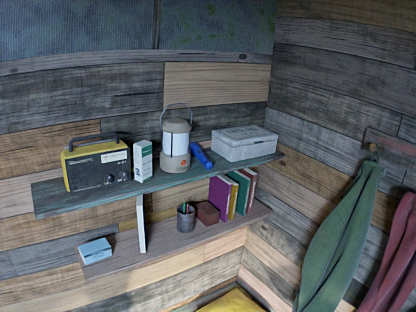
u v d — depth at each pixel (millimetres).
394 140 813
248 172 1230
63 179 854
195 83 1048
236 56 1106
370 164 848
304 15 1021
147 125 1002
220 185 1190
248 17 3311
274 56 1203
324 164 1104
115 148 816
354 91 926
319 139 1103
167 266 1342
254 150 1115
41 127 778
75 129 849
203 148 1192
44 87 736
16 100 695
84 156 758
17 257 855
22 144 755
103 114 886
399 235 767
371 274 968
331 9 913
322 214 1151
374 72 842
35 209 685
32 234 869
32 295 938
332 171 1077
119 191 824
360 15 825
